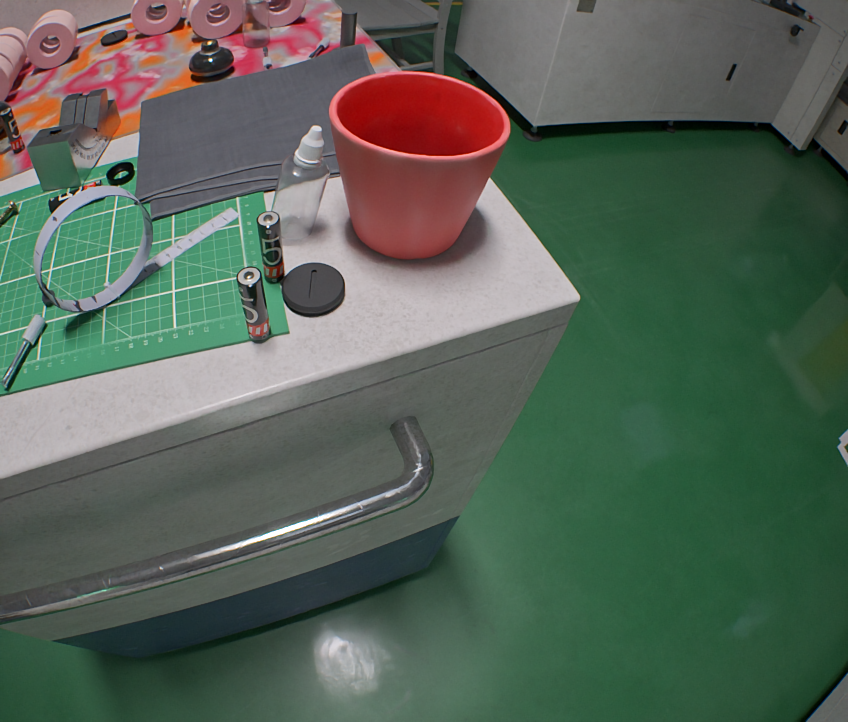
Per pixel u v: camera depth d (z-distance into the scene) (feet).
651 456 4.709
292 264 1.146
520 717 3.337
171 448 0.984
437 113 1.149
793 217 7.550
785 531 4.363
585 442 4.721
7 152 1.312
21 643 3.005
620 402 5.003
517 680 3.507
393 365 1.083
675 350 5.459
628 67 6.545
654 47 6.349
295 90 1.536
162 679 3.152
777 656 3.629
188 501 1.197
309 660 3.442
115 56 1.696
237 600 2.252
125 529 1.183
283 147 1.355
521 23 6.265
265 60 1.617
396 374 1.118
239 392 0.962
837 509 4.539
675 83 7.126
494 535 4.162
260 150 1.330
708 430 4.937
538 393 4.954
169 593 1.779
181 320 1.022
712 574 4.087
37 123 1.409
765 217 7.329
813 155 9.410
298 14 1.851
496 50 7.021
